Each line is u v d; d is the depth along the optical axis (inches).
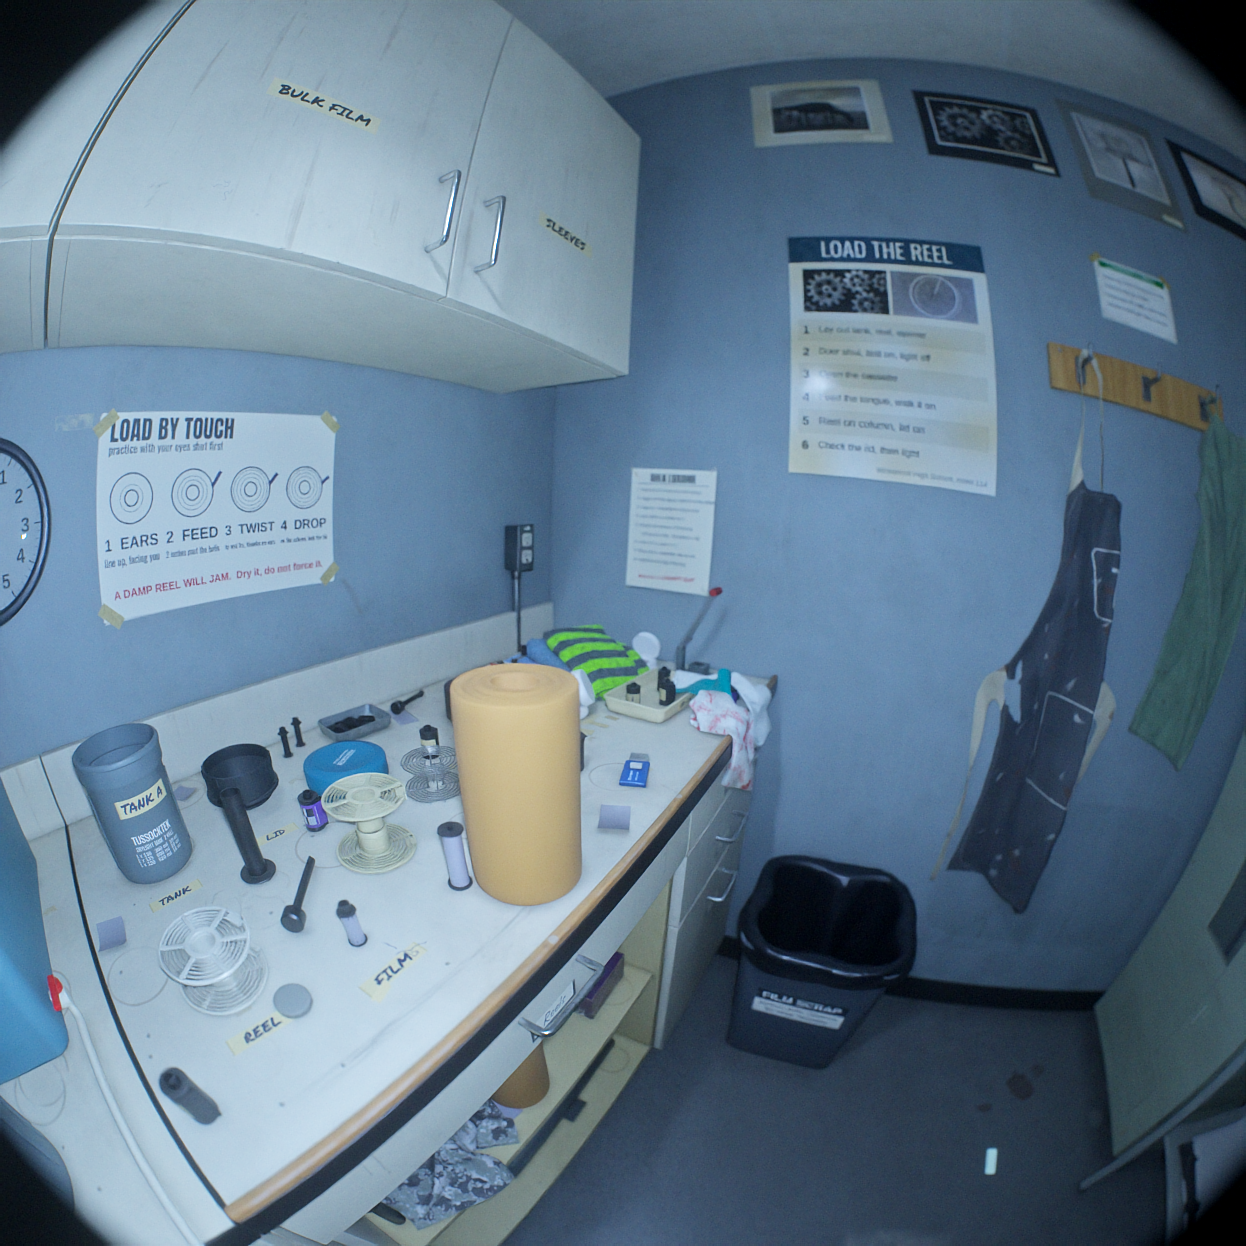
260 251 10.39
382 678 32.91
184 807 17.12
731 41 23.34
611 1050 34.52
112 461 13.89
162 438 16.26
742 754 30.52
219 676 22.04
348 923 12.56
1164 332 18.92
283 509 24.45
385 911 14.67
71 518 12.40
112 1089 3.49
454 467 36.71
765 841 46.01
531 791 14.83
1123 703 28.08
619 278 30.20
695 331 38.66
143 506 16.21
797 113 27.48
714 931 43.65
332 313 17.56
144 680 17.55
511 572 44.99
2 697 9.28
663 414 41.82
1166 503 23.24
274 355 20.97
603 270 28.32
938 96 20.40
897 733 38.38
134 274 7.70
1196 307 15.82
